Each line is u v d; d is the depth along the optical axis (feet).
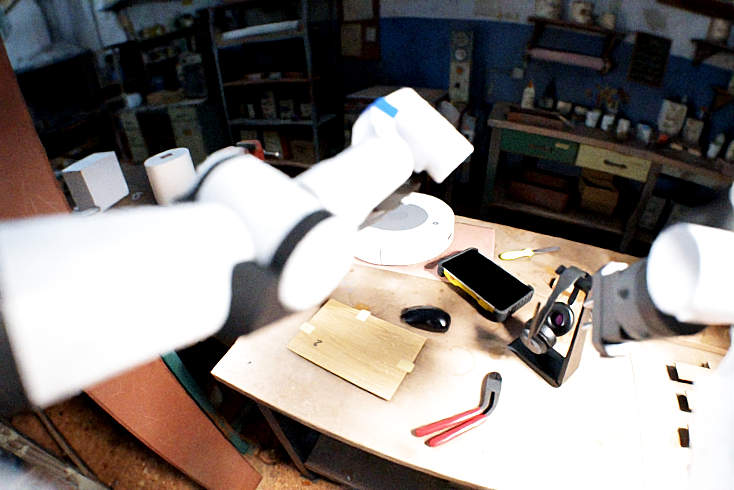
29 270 0.314
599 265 2.856
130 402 1.750
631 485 1.320
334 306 2.487
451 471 1.535
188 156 3.423
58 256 0.356
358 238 2.873
